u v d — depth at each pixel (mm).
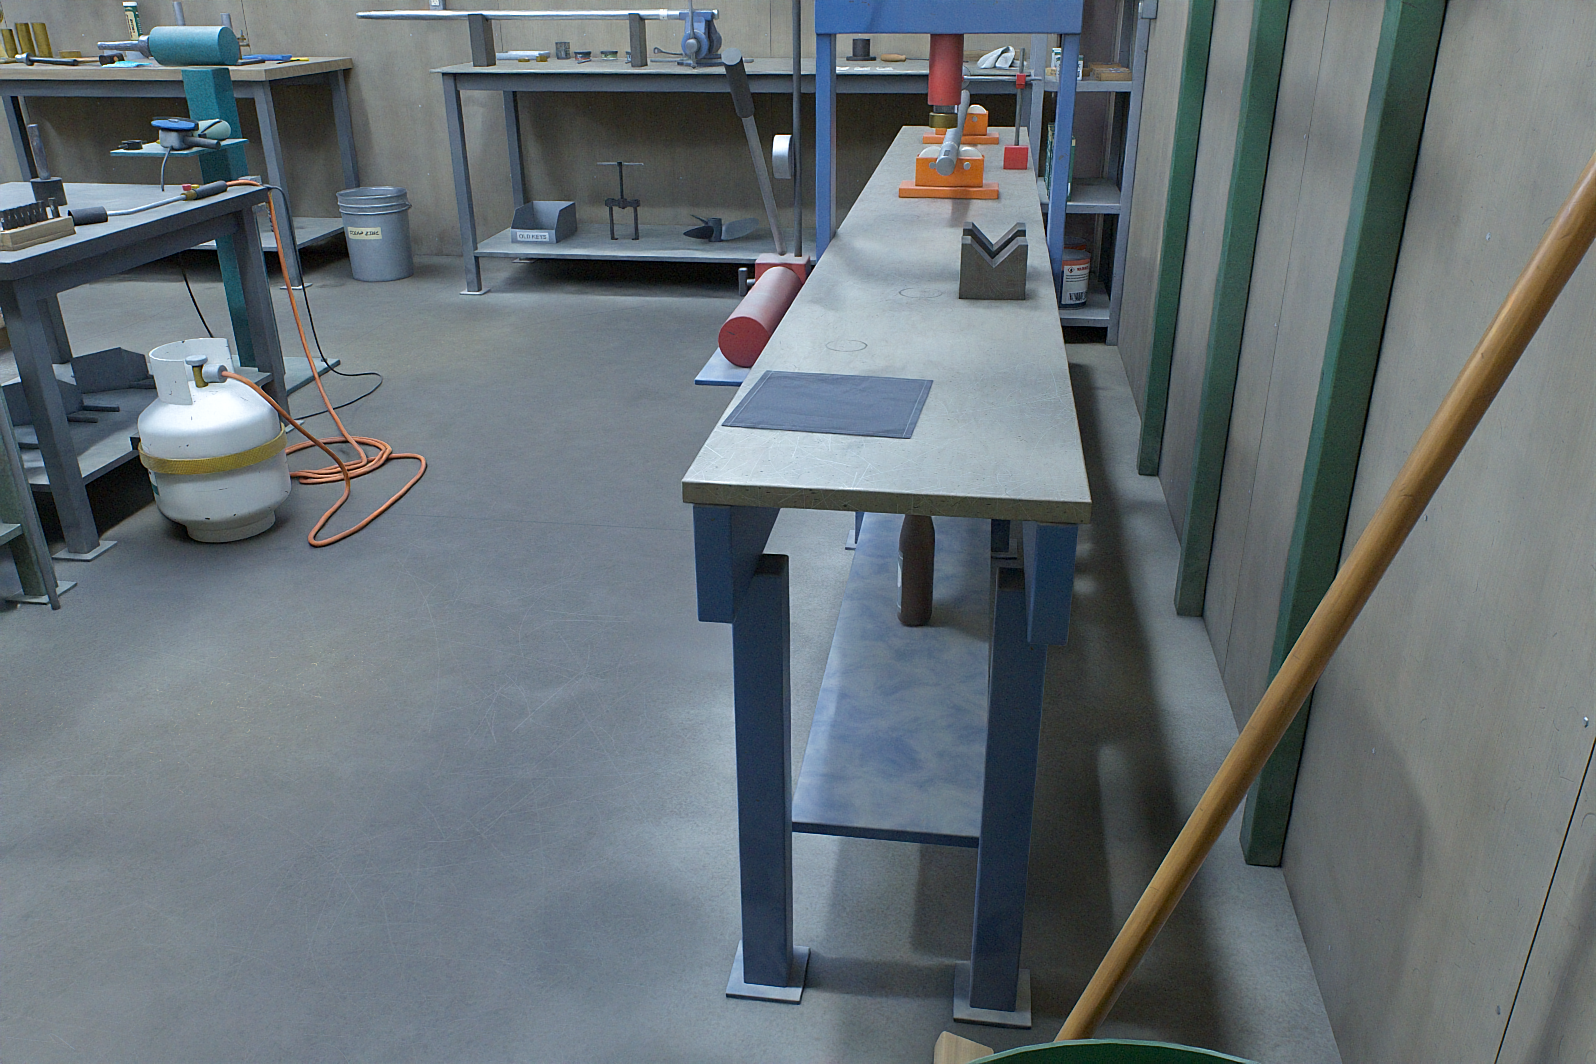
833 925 1753
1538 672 1064
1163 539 2934
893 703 1879
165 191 3393
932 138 3584
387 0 5502
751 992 1629
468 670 2403
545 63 5133
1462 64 1313
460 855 1898
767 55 5359
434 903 1801
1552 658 1040
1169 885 1015
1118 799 2015
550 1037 1572
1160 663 2410
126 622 2592
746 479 1221
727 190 5624
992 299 1881
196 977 1671
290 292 3553
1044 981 1654
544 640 2510
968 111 3569
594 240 5364
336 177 5873
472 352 4429
